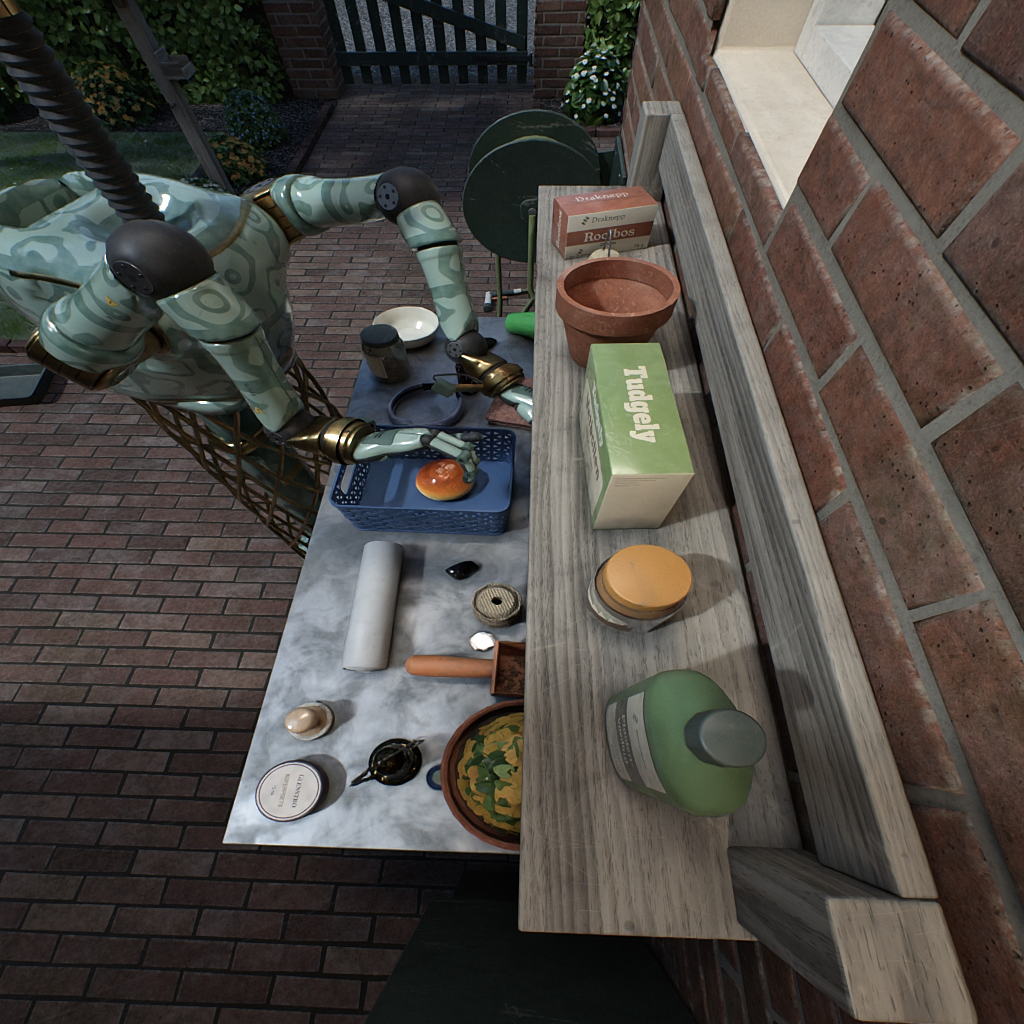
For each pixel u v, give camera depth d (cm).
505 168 125.9
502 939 82.0
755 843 38.5
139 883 131.1
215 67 366.6
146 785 143.1
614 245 78.8
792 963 28.8
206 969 122.1
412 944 78.9
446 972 69.8
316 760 70.7
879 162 33.7
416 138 357.3
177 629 167.6
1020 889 22.5
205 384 73.5
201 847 135.1
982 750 24.5
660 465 42.6
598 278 62.5
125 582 176.8
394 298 260.2
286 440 57.6
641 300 62.9
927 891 26.0
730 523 53.5
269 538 185.7
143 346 56.1
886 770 29.0
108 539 186.2
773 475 40.7
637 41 119.5
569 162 124.2
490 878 124.5
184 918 127.3
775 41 69.1
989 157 25.2
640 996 64.8
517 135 133.9
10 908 128.8
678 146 71.1
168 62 239.2
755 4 65.7
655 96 98.3
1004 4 24.6
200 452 97.3
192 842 135.7
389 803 67.8
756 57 69.3
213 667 160.8
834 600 34.5
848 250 36.1
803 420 41.4
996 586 24.4
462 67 380.8
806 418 41.0
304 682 76.4
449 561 87.0
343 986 120.1
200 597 173.6
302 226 70.0
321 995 119.3
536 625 47.8
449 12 350.2
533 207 133.1
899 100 31.6
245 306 46.3
